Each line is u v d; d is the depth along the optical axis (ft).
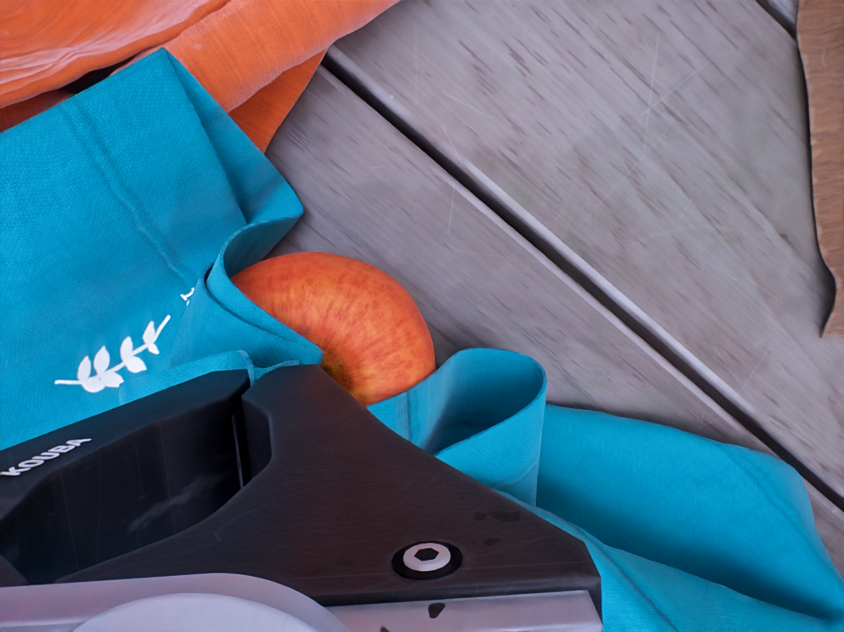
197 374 0.420
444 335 0.653
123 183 0.487
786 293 0.678
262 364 0.437
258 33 0.504
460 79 0.637
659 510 0.660
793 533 0.628
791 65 0.662
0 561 0.181
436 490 0.205
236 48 0.498
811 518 0.665
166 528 0.312
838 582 0.619
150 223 0.527
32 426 0.592
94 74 0.601
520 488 0.584
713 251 0.669
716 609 0.572
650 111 0.654
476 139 0.642
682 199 0.663
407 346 0.484
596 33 0.644
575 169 0.652
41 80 0.456
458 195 0.644
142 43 0.481
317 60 0.615
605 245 0.659
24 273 0.499
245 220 0.604
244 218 0.601
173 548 0.181
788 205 0.672
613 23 0.645
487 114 0.641
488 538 0.172
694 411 0.679
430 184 0.641
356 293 0.474
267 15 0.507
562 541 0.167
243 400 0.338
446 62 0.635
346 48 0.626
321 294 0.466
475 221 0.647
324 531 0.184
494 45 0.637
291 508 0.201
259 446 0.326
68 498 0.256
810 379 0.687
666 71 0.652
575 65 0.645
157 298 0.611
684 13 0.650
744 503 0.639
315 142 0.630
